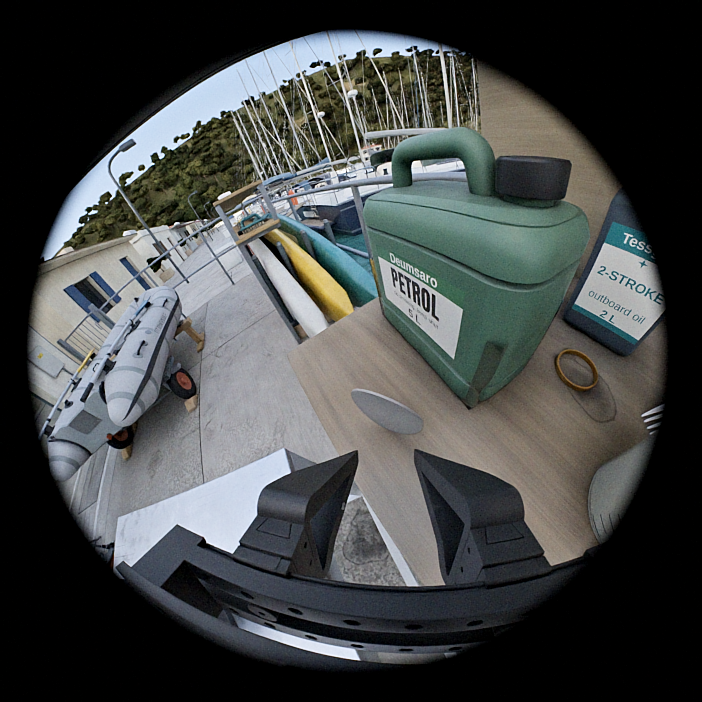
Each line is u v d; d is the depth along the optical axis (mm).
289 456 274
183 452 1293
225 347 2063
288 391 1417
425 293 180
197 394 1697
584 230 77
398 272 209
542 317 120
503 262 90
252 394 1495
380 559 655
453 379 206
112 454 1498
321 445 1095
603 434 132
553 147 183
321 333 370
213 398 1594
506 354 137
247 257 1112
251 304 2552
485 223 90
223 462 1163
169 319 1647
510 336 122
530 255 79
